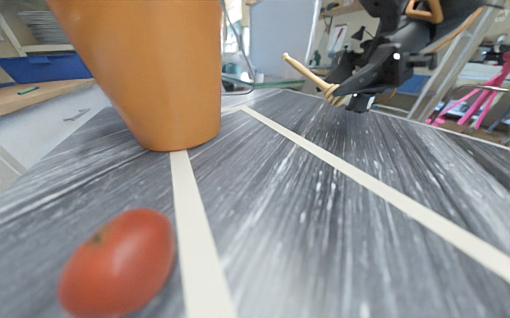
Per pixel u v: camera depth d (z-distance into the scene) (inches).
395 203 6.30
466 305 3.45
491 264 4.16
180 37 6.46
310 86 67.01
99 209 6.16
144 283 2.94
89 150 10.38
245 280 4.14
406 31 7.27
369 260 4.50
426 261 4.39
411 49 7.49
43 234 5.17
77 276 2.62
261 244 4.99
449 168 8.31
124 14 5.24
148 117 8.09
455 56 41.66
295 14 61.08
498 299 3.47
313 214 5.94
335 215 5.89
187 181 7.63
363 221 5.63
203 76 8.27
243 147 10.57
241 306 3.68
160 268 3.29
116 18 5.26
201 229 5.44
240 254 4.73
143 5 5.27
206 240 5.10
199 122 9.61
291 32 65.56
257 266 4.44
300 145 10.75
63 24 5.64
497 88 29.81
